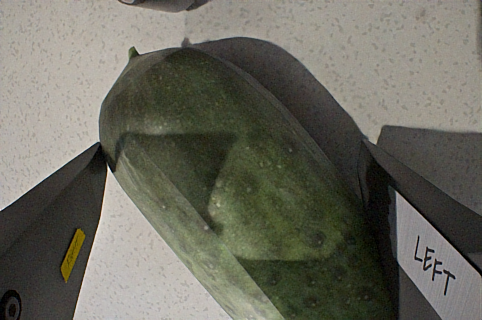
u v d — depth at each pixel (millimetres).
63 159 177
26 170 185
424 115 135
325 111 144
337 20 136
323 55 140
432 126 135
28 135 180
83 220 110
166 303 181
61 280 98
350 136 144
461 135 133
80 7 159
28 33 168
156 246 175
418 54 131
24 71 173
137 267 180
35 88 173
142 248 177
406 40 131
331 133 145
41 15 165
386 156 114
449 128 134
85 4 158
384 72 135
